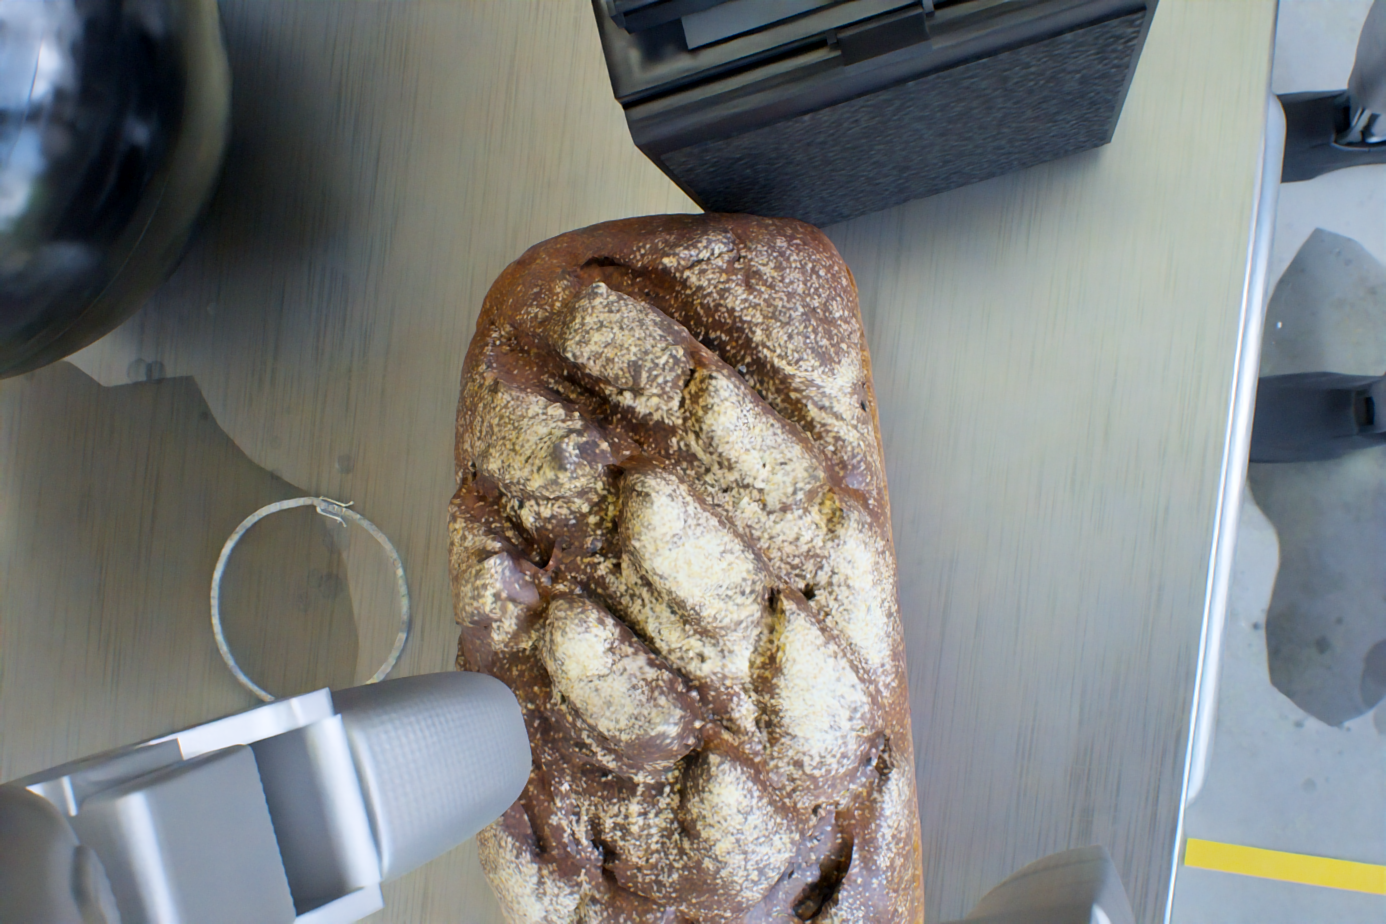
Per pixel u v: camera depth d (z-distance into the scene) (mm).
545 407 254
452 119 362
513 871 254
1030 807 330
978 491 333
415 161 364
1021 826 331
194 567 379
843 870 255
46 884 80
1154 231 323
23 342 303
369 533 368
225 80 323
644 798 250
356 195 368
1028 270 330
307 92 371
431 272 364
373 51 367
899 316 337
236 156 376
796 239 264
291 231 372
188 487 379
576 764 253
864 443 260
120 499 384
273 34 373
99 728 386
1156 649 324
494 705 176
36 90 271
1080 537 327
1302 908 1156
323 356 371
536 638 257
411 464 365
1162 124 323
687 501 246
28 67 269
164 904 121
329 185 370
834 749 249
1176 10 322
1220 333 320
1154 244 323
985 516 332
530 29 357
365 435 368
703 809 245
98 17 278
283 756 158
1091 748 327
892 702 256
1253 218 319
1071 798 328
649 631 250
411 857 160
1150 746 324
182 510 379
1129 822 325
